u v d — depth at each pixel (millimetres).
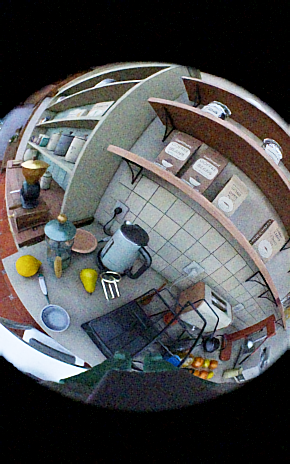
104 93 198
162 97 204
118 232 396
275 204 249
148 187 501
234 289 480
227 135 175
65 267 369
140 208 553
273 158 117
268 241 274
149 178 486
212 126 179
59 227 270
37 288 248
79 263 427
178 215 493
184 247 532
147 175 503
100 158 388
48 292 266
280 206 218
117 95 226
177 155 314
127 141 401
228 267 466
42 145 489
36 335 353
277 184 159
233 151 234
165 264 607
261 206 324
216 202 324
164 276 638
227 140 200
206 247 487
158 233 566
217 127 169
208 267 512
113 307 365
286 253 288
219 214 254
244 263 421
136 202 550
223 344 353
